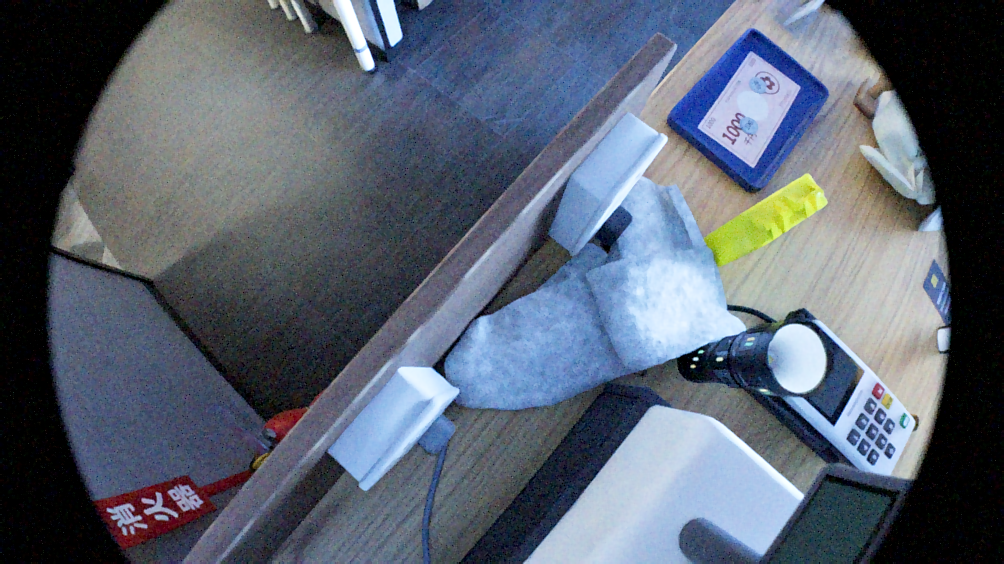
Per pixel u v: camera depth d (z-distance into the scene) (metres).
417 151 1.384
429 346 0.265
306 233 1.332
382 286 1.304
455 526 0.350
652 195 0.376
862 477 0.113
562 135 0.228
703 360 0.326
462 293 0.232
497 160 1.380
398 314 0.210
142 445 0.699
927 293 0.389
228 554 0.192
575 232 0.319
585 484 0.258
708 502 0.186
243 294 1.296
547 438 0.364
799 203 0.313
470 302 0.277
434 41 1.463
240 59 1.455
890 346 0.379
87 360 0.735
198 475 0.765
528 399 0.348
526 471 0.359
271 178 1.366
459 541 0.348
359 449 0.224
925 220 0.372
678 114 0.415
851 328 0.382
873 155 0.382
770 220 0.311
